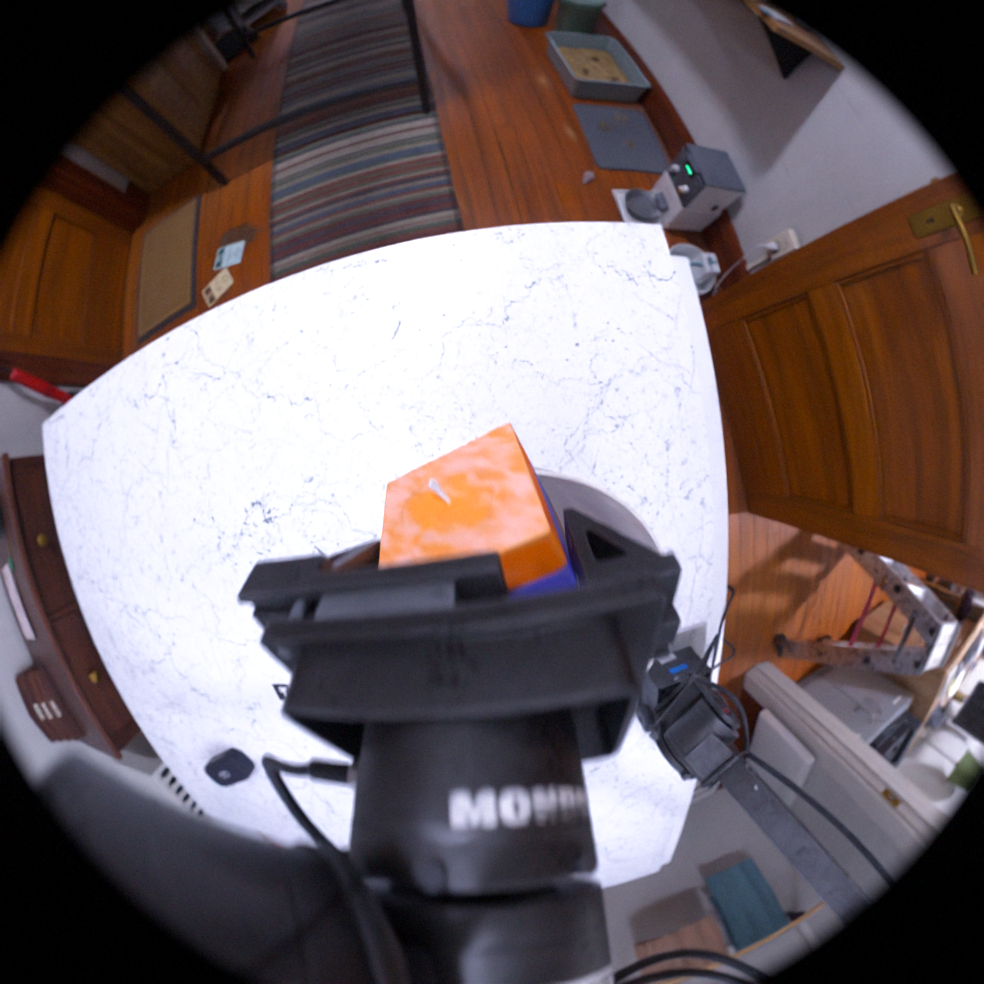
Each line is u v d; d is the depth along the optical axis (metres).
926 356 0.343
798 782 0.797
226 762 0.424
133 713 0.444
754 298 0.777
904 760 0.734
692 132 0.809
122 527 0.389
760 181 0.673
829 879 0.095
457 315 0.383
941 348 0.299
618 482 0.422
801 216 0.603
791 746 0.891
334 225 0.982
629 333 0.396
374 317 0.377
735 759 0.249
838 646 0.982
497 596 0.092
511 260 0.376
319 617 0.084
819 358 0.656
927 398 0.374
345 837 0.510
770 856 0.763
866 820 0.433
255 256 0.977
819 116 0.331
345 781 0.074
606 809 0.521
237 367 0.373
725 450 1.184
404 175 0.966
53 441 0.348
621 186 1.015
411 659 0.072
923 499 0.441
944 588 1.249
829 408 0.684
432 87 0.888
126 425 0.366
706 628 0.452
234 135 0.837
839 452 0.695
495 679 0.065
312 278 0.363
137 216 0.802
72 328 0.656
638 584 0.073
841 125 0.293
